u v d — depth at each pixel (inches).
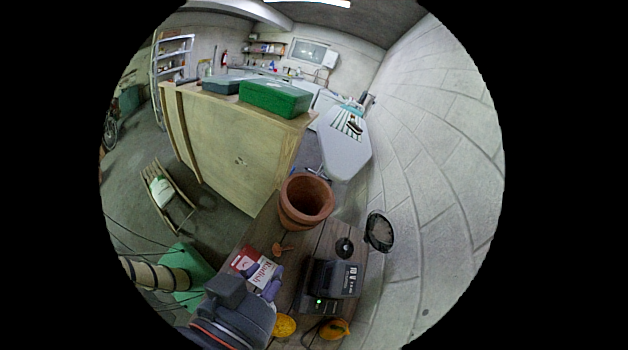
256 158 21.41
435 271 3.70
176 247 19.54
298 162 69.69
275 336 4.44
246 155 22.00
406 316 2.62
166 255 16.03
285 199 9.29
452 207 5.21
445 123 8.03
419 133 13.55
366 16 24.65
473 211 2.74
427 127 11.77
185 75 51.52
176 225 27.93
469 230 2.51
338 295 5.47
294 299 7.79
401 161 16.64
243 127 18.25
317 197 12.35
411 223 9.66
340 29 54.16
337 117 35.87
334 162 19.28
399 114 21.95
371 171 26.86
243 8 23.41
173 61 31.70
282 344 3.71
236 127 18.80
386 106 31.94
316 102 84.48
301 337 4.69
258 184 26.19
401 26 17.71
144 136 41.01
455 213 4.64
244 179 27.40
